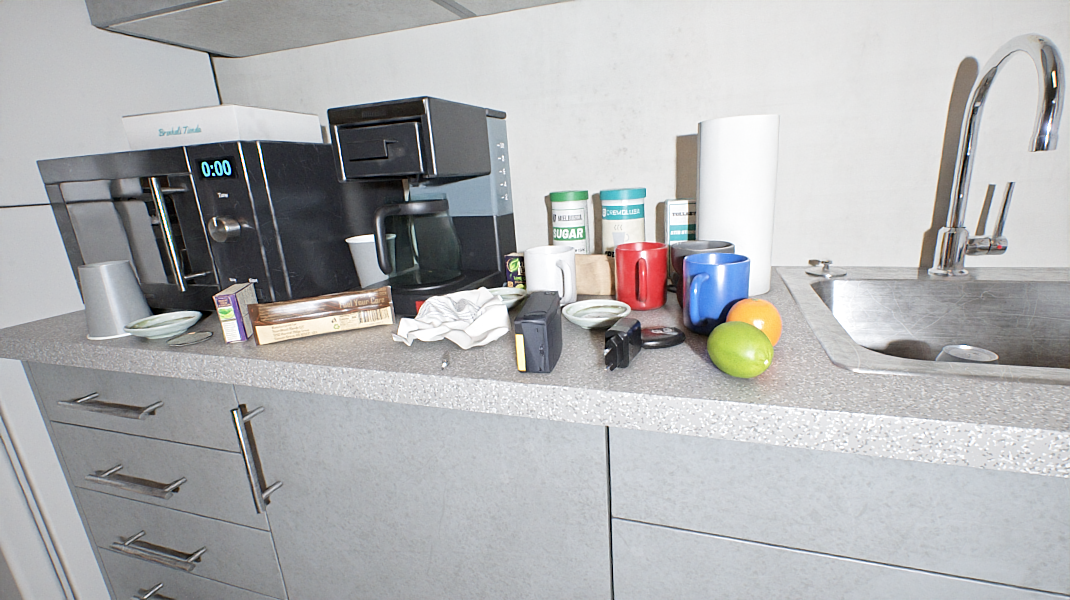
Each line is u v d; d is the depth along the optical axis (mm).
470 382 512
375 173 715
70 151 930
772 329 516
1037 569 426
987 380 442
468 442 587
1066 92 766
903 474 439
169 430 770
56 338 749
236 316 669
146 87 1052
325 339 669
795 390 445
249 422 704
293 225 787
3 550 860
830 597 494
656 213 1013
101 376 788
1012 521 422
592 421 479
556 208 928
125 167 778
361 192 938
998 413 387
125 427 806
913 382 447
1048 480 404
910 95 828
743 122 694
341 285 893
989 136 810
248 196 715
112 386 786
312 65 1170
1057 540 415
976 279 773
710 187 745
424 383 532
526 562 610
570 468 551
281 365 594
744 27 876
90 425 838
